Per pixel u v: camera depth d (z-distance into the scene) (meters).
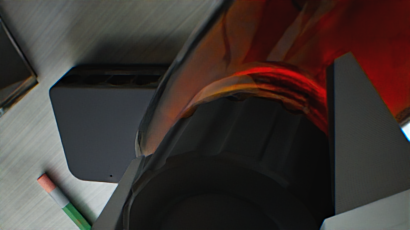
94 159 0.332
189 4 0.287
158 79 0.299
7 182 0.405
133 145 0.317
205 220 0.084
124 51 0.315
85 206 0.393
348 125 0.079
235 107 0.090
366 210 0.059
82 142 0.327
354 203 0.067
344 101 0.084
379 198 0.065
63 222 0.410
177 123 0.095
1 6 0.324
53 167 0.382
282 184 0.078
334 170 0.078
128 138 0.315
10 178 0.402
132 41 0.310
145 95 0.296
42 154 0.379
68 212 0.392
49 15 0.317
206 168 0.080
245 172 0.078
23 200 0.410
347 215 0.060
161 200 0.086
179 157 0.082
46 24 0.321
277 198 0.079
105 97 0.305
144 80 0.307
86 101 0.310
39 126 0.366
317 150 0.085
